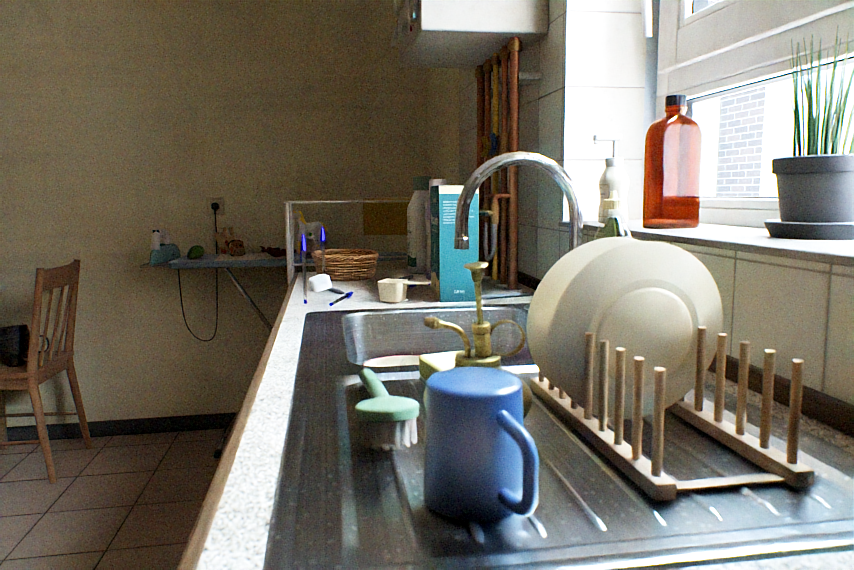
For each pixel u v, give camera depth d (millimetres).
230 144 2954
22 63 2779
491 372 502
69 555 2026
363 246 3110
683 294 627
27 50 2775
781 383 692
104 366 2989
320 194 3046
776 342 718
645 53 1334
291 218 2195
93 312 2951
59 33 2787
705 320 643
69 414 2837
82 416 2838
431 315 1264
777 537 428
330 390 754
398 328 1255
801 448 574
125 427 3024
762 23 987
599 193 1356
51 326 2930
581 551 413
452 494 463
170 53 2866
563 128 1334
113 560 1994
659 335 628
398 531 451
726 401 702
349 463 562
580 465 556
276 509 469
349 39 2979
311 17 2941
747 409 675
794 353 691
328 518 458
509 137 1463
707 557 403
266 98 2954
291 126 2987
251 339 3080
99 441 2958
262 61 2931
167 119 2898
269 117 2966
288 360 901
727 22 1071
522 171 1620
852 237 771
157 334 3008
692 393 731
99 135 2862
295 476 524
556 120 1373
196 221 2973
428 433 479
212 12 2872
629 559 401
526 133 1579
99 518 2254
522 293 1423
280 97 2963
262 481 523
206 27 2876
